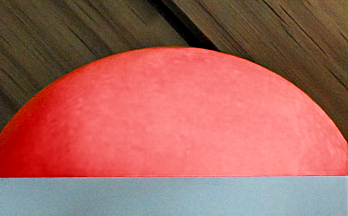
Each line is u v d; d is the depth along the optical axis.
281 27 0.149
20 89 0.161
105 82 0.124
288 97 0.127
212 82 0.124
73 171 0.113
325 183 0.076
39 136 0.119
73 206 0.072
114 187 0.075
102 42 0.156
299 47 0.149
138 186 0.075
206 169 0.112
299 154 0.118
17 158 0.119
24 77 0.160
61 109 0.121
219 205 0.072
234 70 0.128
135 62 0.128
